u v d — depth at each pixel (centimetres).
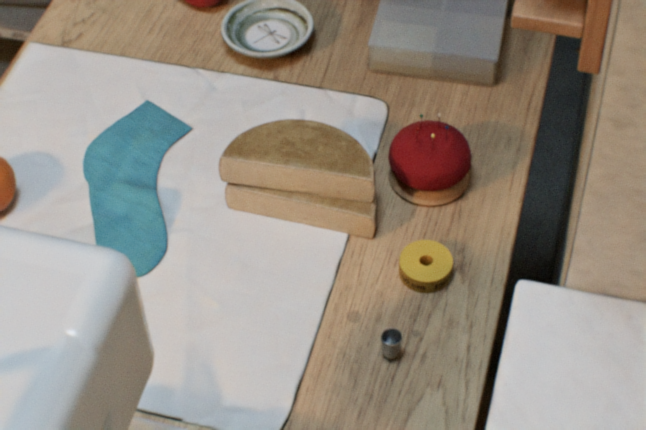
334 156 103.9
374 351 96.7
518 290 71.8
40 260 67.7
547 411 65.9
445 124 107.6
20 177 110.9
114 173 110.5
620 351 68.4
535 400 66.4
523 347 68.9
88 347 64.5
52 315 65.0
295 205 104.4
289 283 101.5
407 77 118.7
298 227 105.7
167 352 97.0
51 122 115.8
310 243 104.4
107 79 119.7
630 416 65.5
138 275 102.3
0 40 241.9
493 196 107.6
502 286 100.7
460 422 91.9
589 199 66.0
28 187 110.0
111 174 110.5
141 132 114.1
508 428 65.3
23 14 225.1
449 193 106.6
